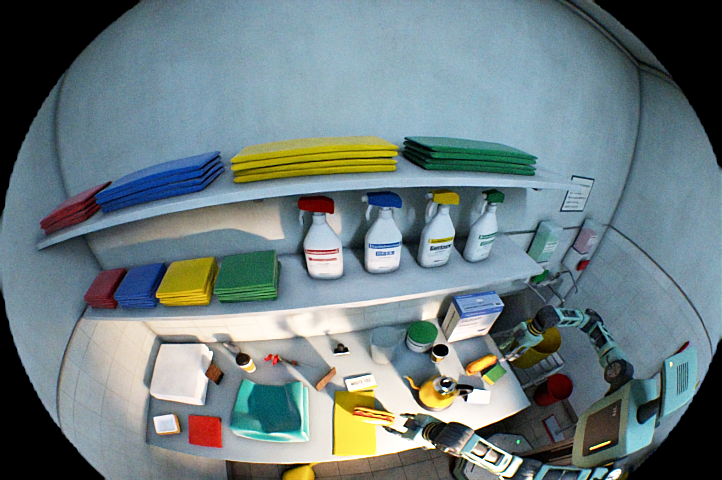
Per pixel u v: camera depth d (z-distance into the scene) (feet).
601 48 1.188
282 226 2.383
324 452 2.123
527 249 3.356
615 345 1.793
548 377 4.261
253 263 2.117
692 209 1.416
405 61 1.553
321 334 3.671
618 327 3.285
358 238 2.656
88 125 1.063
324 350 3.432
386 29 1.324
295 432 2.124
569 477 0.803
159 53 0.962
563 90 1.775
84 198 1.075
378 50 1.459
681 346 1.479
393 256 2.227
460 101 1.853
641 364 2.429
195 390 2.386
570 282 4.513
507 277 2.281
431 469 3.599
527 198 2.729
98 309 1.664
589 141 2.269
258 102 1.586
